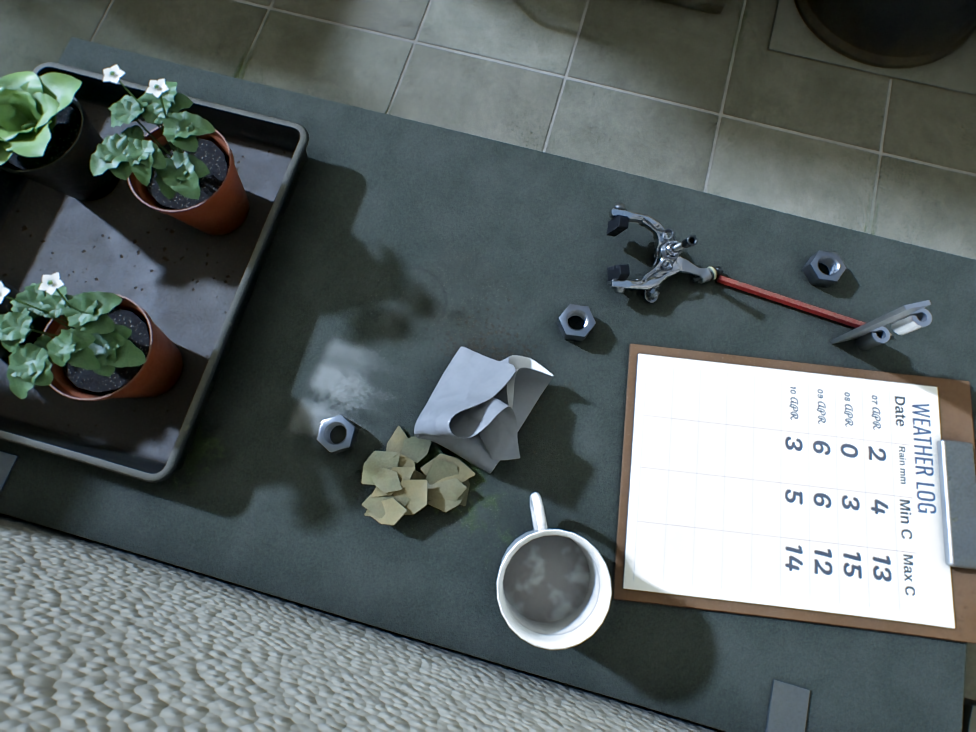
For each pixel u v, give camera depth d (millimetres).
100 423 534
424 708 363
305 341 557
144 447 529
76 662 296
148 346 480
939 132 1662
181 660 332
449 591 504
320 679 362
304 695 332
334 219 588
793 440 529
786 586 499
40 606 353
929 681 487
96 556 487
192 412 500
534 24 1750
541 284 572
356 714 326
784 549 506
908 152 1647
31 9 1757
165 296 564
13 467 528
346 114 617
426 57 1720
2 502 521
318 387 547
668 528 511
